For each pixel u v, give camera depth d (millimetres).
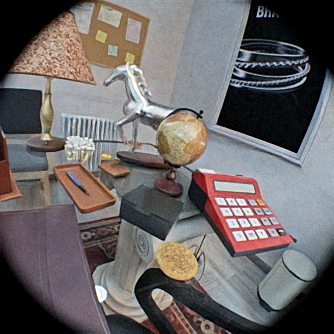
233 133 1400
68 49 442
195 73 1743
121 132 623
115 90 1680
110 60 1511
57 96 1397
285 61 1042
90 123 1681
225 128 1468
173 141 422
